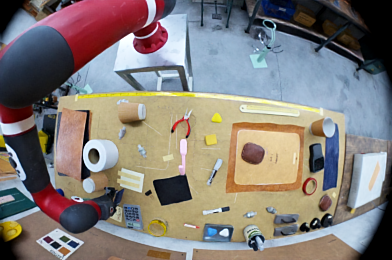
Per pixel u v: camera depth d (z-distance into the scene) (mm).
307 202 549
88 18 128
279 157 574
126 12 175
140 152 610
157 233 588
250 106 594
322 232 515
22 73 84
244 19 1506
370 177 426
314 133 534
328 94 1355
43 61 102
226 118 610
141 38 539
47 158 1702
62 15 99
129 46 633
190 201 608
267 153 581
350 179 516
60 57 120
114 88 1614
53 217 247
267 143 583
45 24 86
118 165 646
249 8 1287
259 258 452
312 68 1391
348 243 326
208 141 601
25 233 301
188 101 628
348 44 1114
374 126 1202
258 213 575
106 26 159
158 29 549
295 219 537
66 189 676
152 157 632
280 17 1231
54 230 427
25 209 444
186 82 804
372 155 433
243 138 594
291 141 571
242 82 1477
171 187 616
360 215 495
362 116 1256
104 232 565
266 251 491
